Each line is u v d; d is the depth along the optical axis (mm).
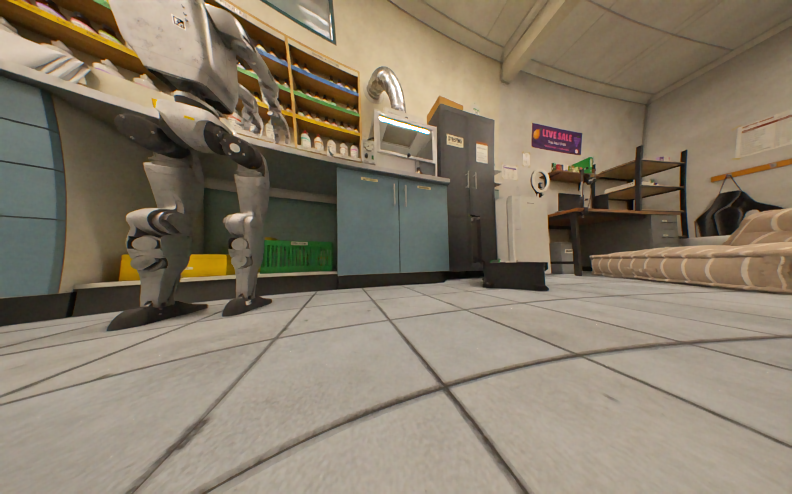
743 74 3119
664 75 3269
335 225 1705
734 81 3148
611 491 170
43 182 841
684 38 2865
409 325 488
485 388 254
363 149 1363
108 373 380
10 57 890
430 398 235
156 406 274
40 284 823
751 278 1224
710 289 1249
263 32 1542
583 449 194
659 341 448
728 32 2940
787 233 1690
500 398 239
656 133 3514
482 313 591
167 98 1082
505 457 178
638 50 2848
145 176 1086
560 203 2566
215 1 1426
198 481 181
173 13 694
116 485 196
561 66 2808
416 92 2103
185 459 200
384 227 1267
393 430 196
